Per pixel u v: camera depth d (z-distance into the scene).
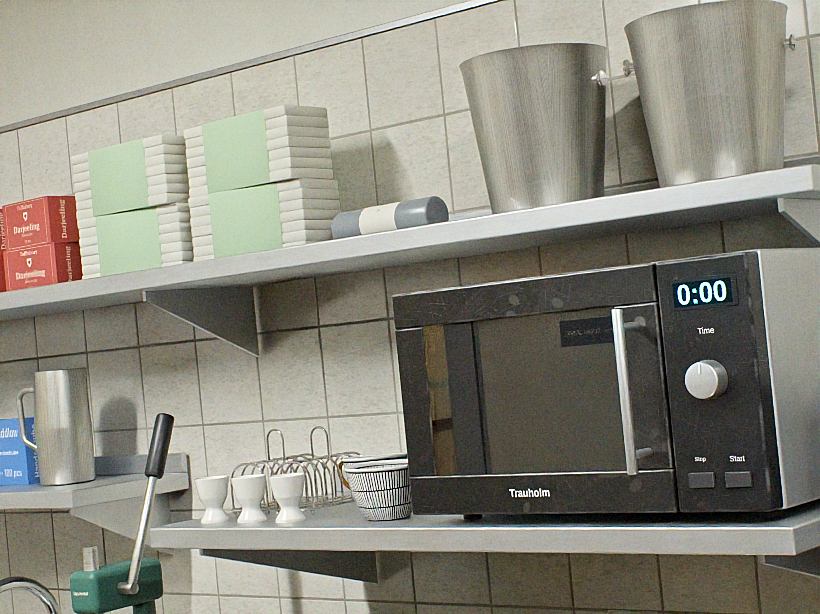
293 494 2.159
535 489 1.844
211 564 2.795
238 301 2.661
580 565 2.299
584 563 2.295
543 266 2.319
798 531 1.639
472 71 2.080
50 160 3.034
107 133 2.925
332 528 2.041
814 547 1.665
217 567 2.786
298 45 2.612
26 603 3.139
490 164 2.085
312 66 2.593
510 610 2.383
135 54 2.869
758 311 1.670
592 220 1.923
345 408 2.578
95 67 2.941
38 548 3.108
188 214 2.571
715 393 1.670
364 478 2.043
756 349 1.660
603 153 2.096
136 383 2.902
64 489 2.653
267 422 2.693
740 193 1.796
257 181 2.409
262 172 2.401
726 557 2.148
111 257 2.640
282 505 2.167
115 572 2.416
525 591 2.364
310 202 2.386
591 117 2.062
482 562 2.413
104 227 2.647
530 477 1.848
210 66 2.746
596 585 2.283
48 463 2.764
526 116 2.039
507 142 2.055
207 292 2.608
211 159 2.476
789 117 2.063
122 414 2.931
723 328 1.680
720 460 1.689
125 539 2.940
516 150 2.049
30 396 3.104
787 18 2.059
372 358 2.536
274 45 2.647
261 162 2.402
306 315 2.624
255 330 2.686
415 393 1.953
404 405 1.965
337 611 2.608
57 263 2.756
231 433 2.749
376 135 2.512
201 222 2.493
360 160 2.535
